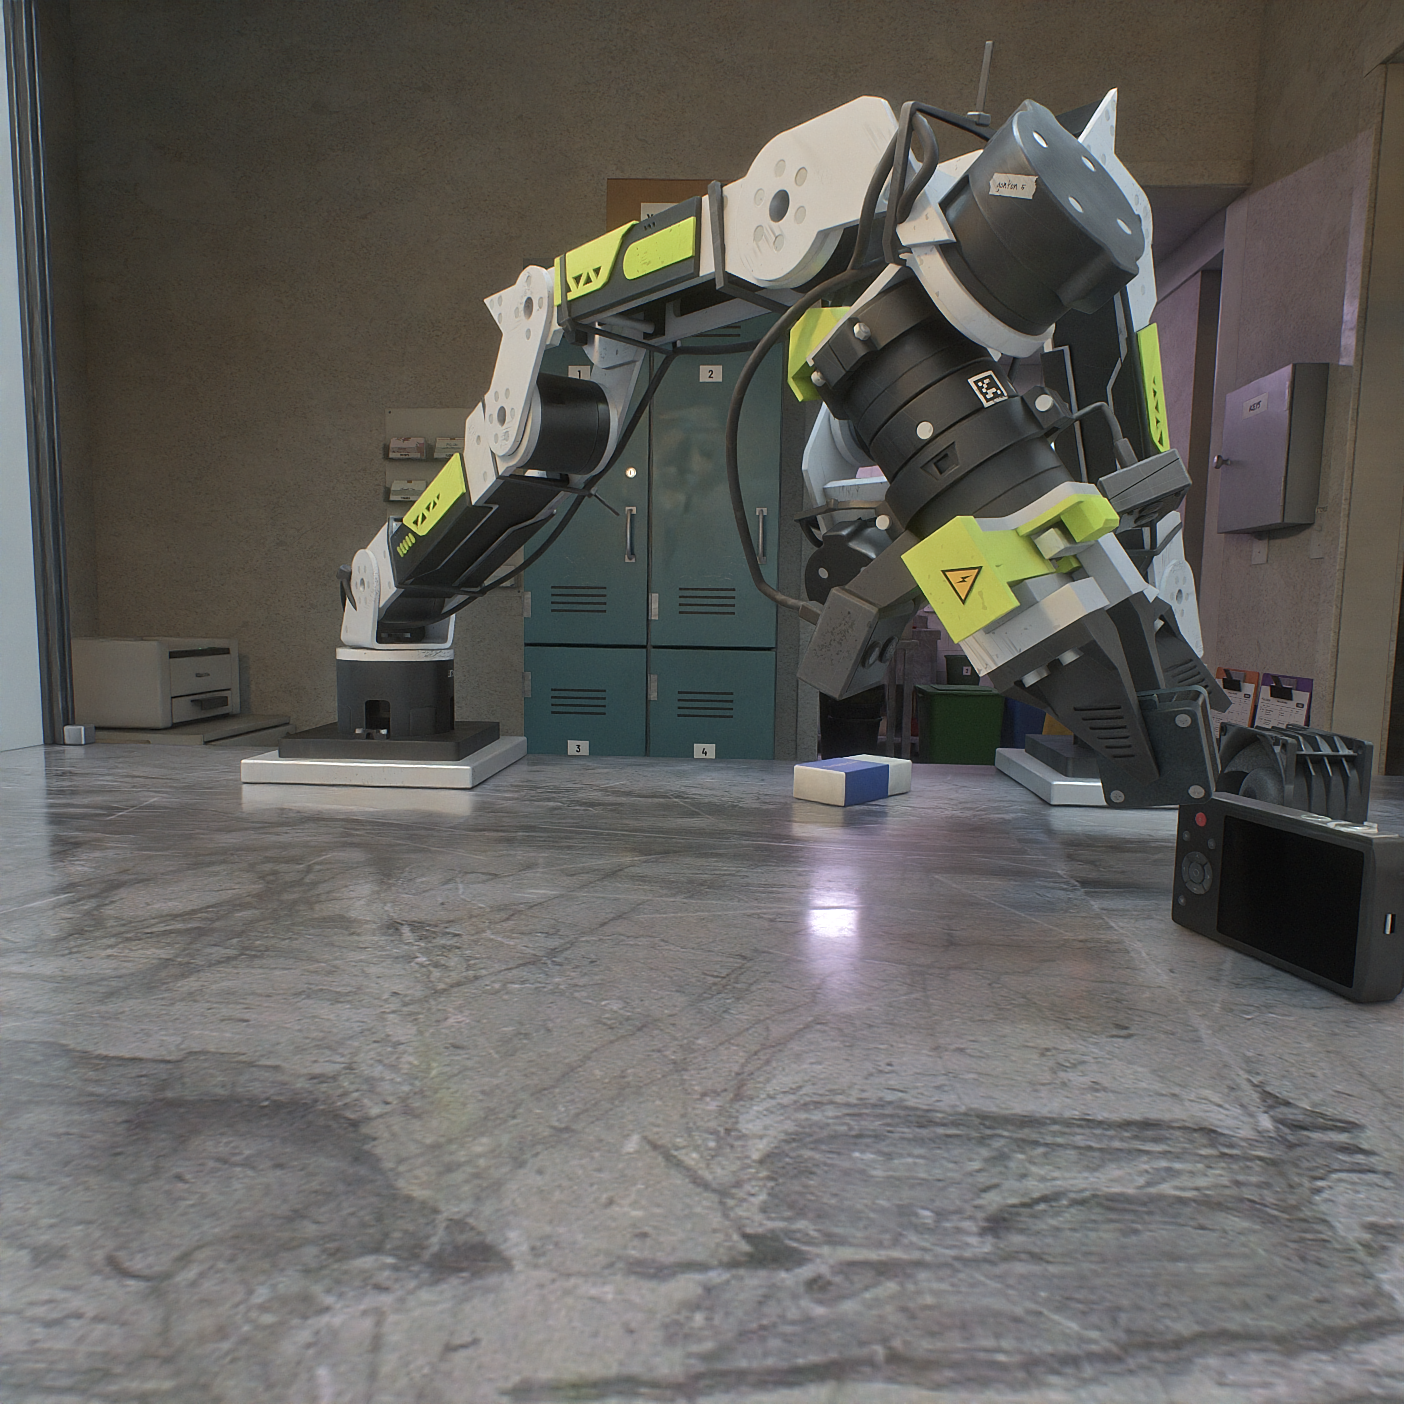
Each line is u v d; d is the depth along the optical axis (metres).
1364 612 2.085
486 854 0.556
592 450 0.603
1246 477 2.359
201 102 2.727
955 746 4.849
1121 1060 0.311
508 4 2.639
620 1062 0.304
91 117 2.754
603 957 0.395
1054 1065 0.307
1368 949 0.353
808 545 2.712
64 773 0.794
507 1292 0.201
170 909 0.448
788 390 2.688
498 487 0.629
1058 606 0.318
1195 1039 0.327
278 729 2.686
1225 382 2.657
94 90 2.746
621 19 2.621
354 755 0.772
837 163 0.367
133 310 2.802
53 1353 0.183
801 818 0.666
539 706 2.371
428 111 2.684
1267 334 2.435
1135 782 0.354
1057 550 0.347
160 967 0.377
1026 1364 0.184
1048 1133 0.267
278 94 2.709
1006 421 0.354
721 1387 0.178
